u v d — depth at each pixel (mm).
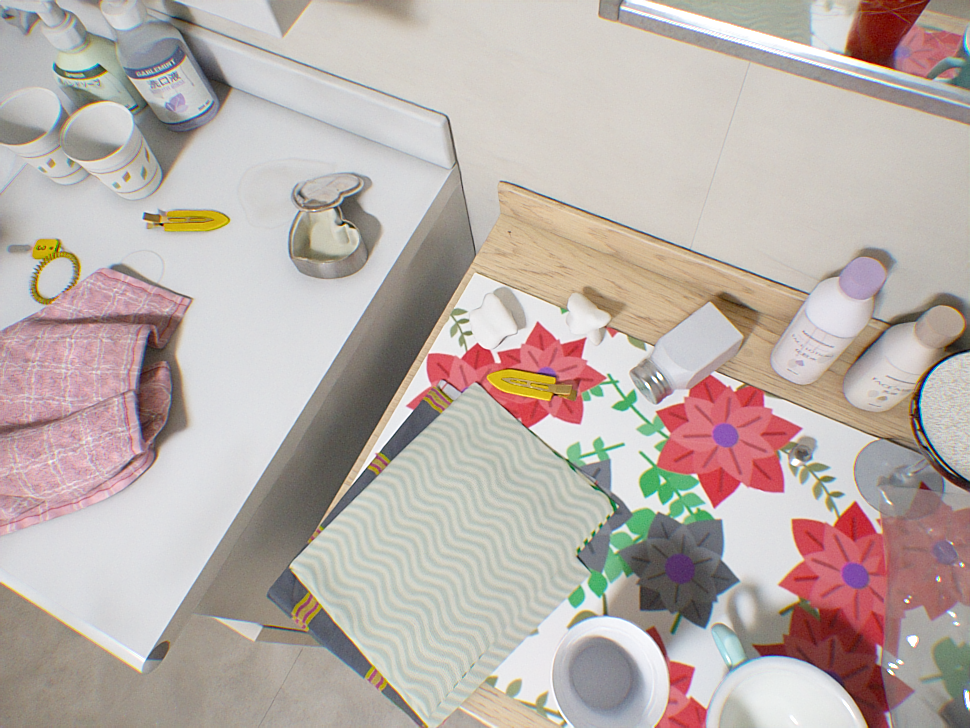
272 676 1338
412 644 615
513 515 648
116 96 793
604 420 687
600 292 743
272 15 448
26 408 659
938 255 556
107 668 1371
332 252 727
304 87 752
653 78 538
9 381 664
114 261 752
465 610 621
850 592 612
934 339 550
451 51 619
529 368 715
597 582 632
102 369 668
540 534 640
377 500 659
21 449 618
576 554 641
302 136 793
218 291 726
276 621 821
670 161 607
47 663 1385
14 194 797
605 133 615
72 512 651
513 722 600
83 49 761
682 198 641
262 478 653
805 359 639
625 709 565
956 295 585
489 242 778
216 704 1329
